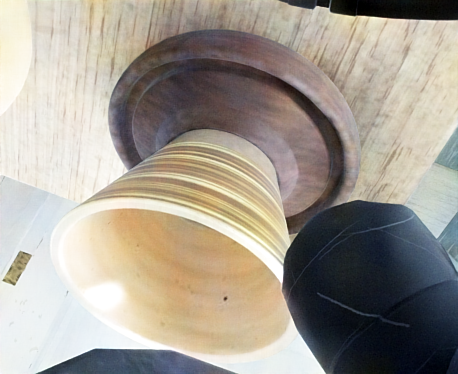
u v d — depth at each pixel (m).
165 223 0.327
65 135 0.389
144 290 0.320
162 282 0.323
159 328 0.318
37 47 0.350
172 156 0.282
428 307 0.074
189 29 0.318
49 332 1.638
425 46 0.293
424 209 1.645
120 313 0.315
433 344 0.071
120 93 0.320
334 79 0.317
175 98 0.311
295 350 1.730
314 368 1.713
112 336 1.665
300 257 0.081
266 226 0.264
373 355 0.074
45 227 1.848
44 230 1.842
